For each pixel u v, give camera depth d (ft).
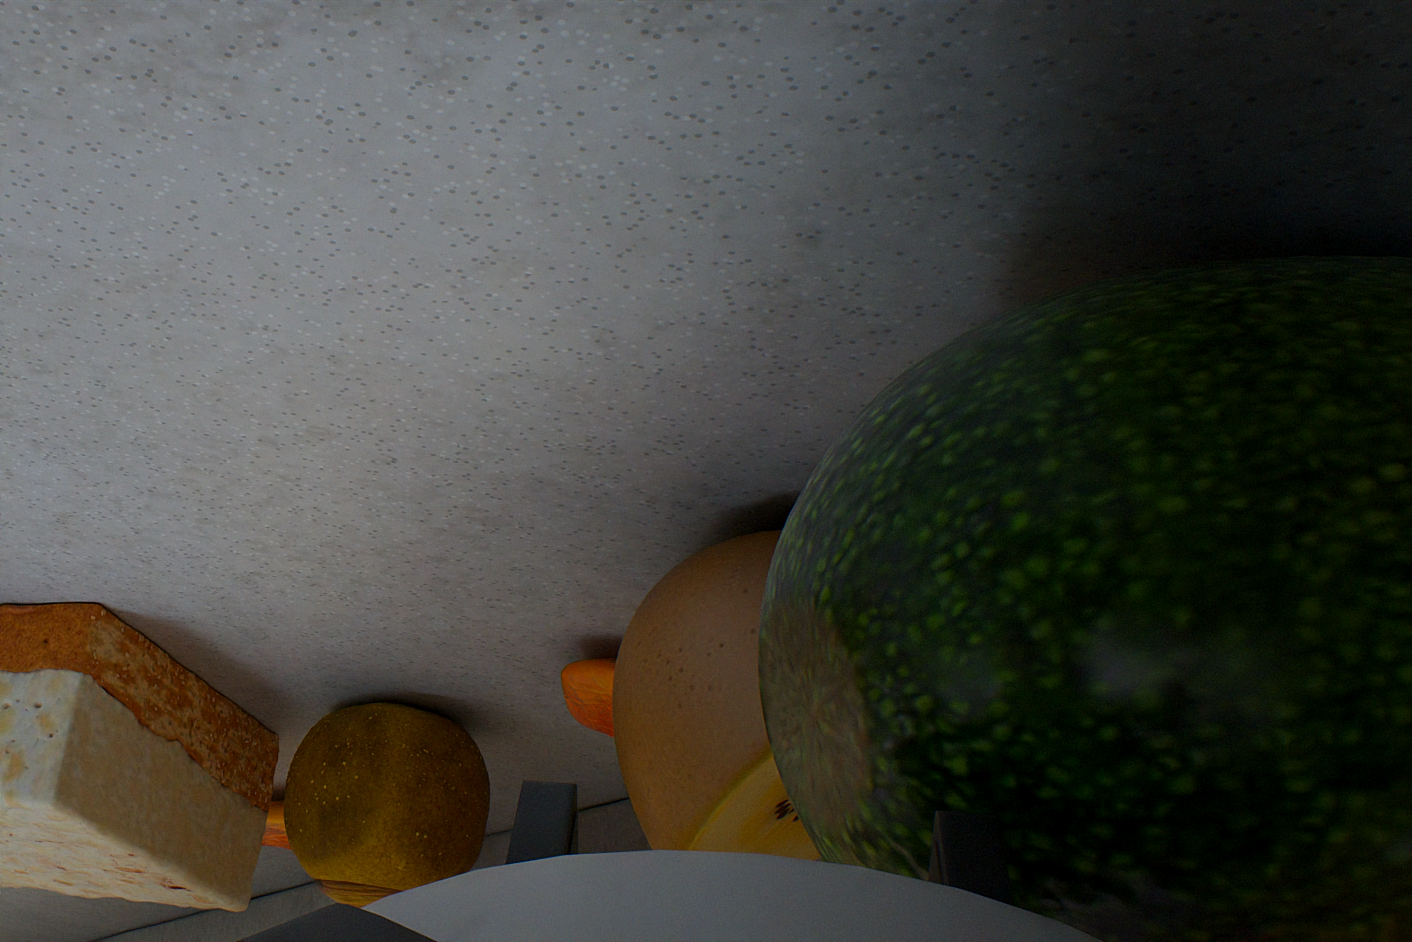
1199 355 0.451
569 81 0.550
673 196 0.594
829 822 0.498
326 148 0.604
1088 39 0.494
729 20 0.512
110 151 0.629
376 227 0.643
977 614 0.444
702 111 0.551
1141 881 0.431
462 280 0.665
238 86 0.582
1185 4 0.475
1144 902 0.433
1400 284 0.473
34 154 0.639
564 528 0.848
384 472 0.828
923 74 0.518
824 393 0.692
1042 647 0.434
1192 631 0.419
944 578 0.452
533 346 0.699
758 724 0.704
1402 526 0.417
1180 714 0.419
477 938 0.331
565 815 0.440
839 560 0.483
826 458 0.522
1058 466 0.445
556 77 0.549
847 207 0.582
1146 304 0.477
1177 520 0.427
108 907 1.967
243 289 0.699
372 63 0.559
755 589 0.737
